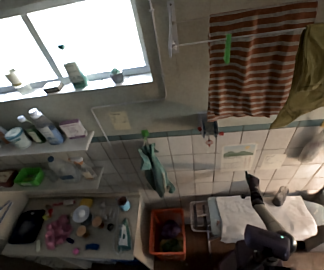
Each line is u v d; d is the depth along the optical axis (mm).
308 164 1382
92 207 1867
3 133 1203
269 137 1196
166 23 753
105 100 1052
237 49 631
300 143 1221
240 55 637
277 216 1539
